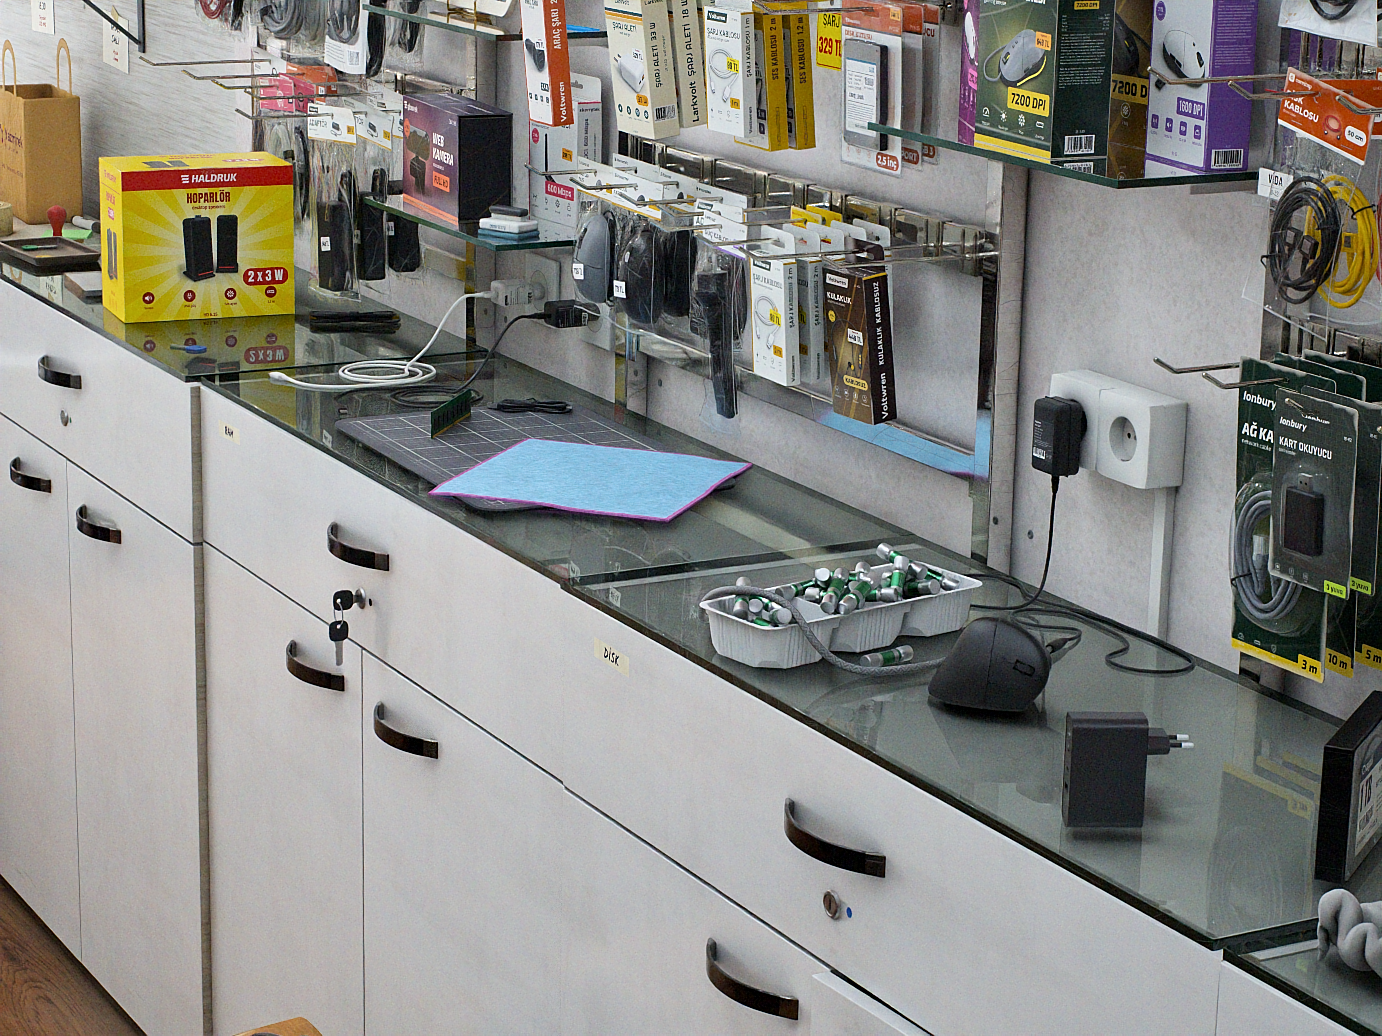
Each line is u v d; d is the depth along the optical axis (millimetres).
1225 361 2756
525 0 3500
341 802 3554
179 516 3905
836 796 2567
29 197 5395
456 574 3205
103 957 4382
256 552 3712
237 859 3884
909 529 3242
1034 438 2895
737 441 3543
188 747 3967
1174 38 2641
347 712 3510
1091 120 2673
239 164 4154
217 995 4005
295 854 3702
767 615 2799
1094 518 2953
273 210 4166
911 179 3170
